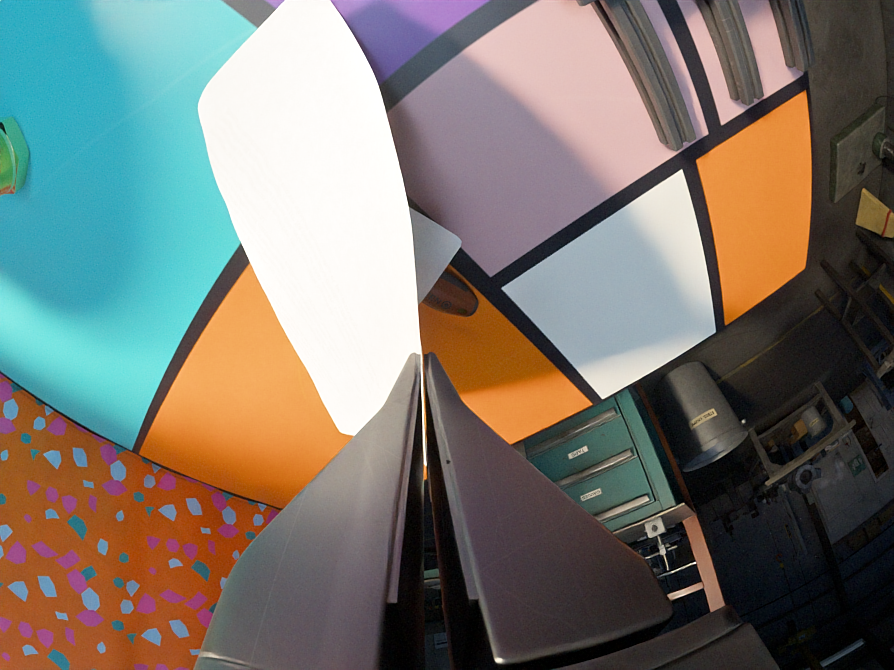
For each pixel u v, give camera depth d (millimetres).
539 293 278
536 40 144
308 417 372
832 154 869
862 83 577
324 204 139
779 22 105
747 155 191
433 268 207
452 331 298
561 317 301
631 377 390
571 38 142
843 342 2348
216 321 257
